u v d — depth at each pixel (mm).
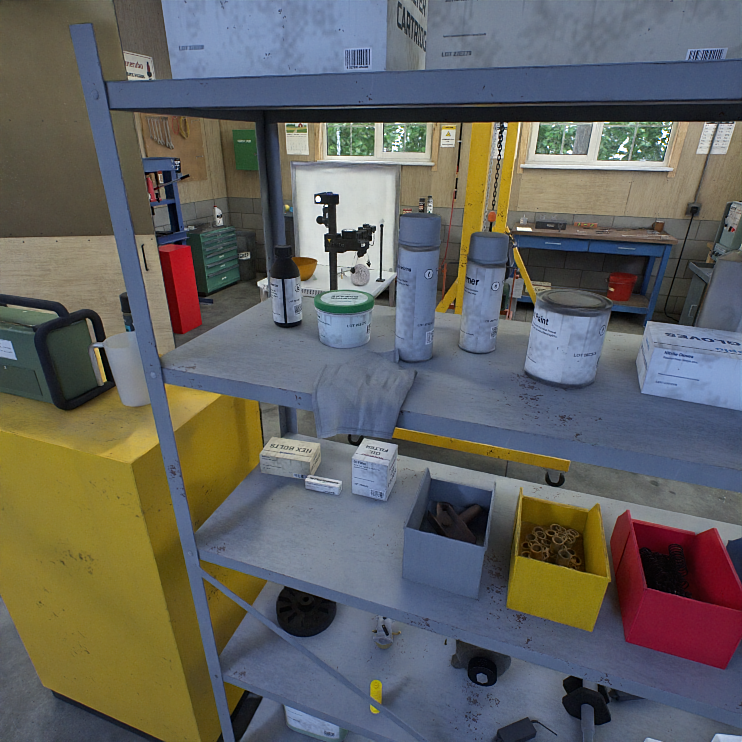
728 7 476
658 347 672
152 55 4889
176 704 1257
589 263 5292
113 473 927
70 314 1033
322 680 1105
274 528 995
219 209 5781
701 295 3910
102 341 1117
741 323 734
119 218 673
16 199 3166
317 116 955
